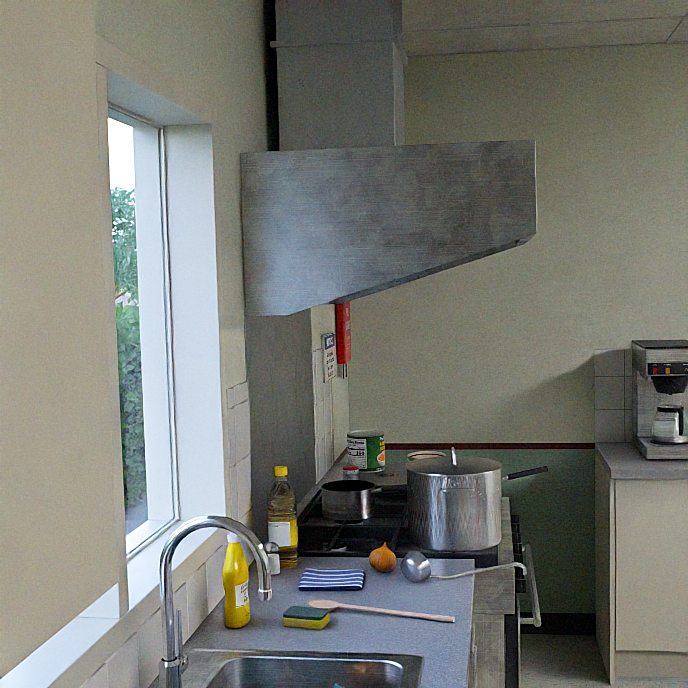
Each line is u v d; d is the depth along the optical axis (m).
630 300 4.444
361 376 4.651
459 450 4.608
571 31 4.103
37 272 0.764
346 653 2.054
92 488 0.862
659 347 4.004
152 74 2.004
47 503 0.774
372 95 2.967
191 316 2.474
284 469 2.692
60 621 0.792
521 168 2.596
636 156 4.394
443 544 2.767
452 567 2.653
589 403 4.504
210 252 2.455
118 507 1.789
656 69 4.354
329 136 2.996
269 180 2.699
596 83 4.396
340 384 4.434
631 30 4.105
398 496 3.518
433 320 4.582
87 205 0.861
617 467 3.930
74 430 0.827
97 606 1.790
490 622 2.747
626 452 4.247
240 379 2.684
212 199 2.445
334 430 4.246
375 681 2.017
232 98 2.646
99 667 1.687
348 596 2.436
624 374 4.466
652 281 4.423
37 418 0.760
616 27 4.049
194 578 2.219
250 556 2.729
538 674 4.139
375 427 4.659
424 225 2.645
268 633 2.194
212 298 2.463
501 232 2.616
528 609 4.614
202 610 2.274
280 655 2.056
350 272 2.684
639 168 4.396
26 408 0.742
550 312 4.500
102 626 1.748
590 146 4.420
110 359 1.765
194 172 2.446
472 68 4.472
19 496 0.728
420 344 4.599
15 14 0.732
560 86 4.421
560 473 4.546
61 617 0.794
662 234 4.402
